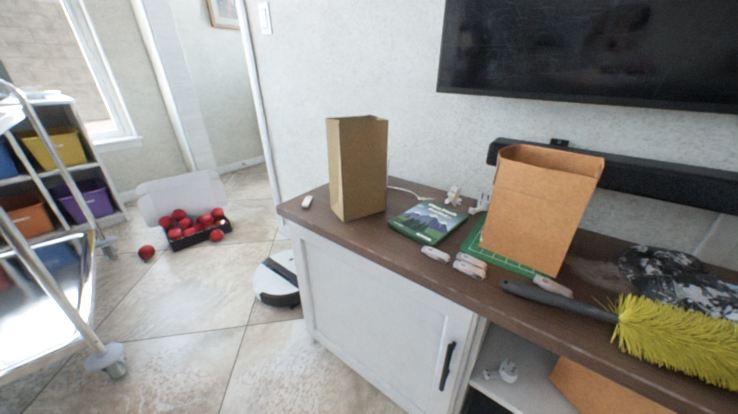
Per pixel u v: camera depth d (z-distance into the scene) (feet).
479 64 2.043
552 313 1.409
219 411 2.735
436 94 2.639
